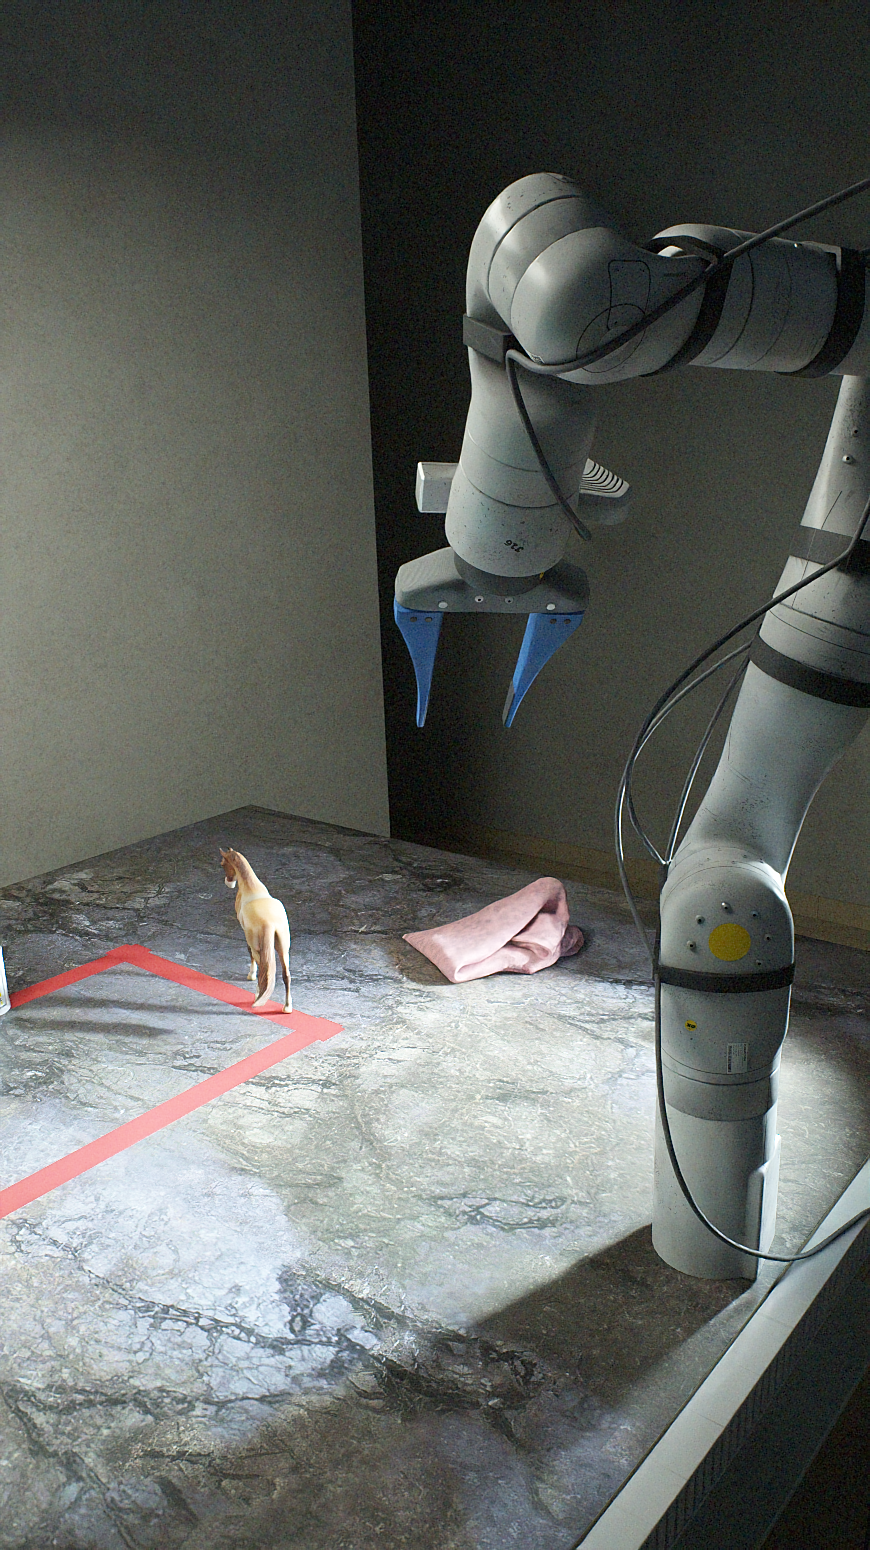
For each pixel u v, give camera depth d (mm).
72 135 1743
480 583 690
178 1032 1283
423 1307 849
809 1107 1088
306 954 1475
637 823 814
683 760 3447
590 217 518
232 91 1967
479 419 601
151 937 1545
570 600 721
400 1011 1314
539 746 3772
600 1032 1249
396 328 3736
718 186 2968
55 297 1766
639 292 511
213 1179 1014
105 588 1921
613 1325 823
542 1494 685
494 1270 886
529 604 720
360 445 2353
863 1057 1172
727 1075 816
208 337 2010
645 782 3549
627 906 1590
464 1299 856
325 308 2220
